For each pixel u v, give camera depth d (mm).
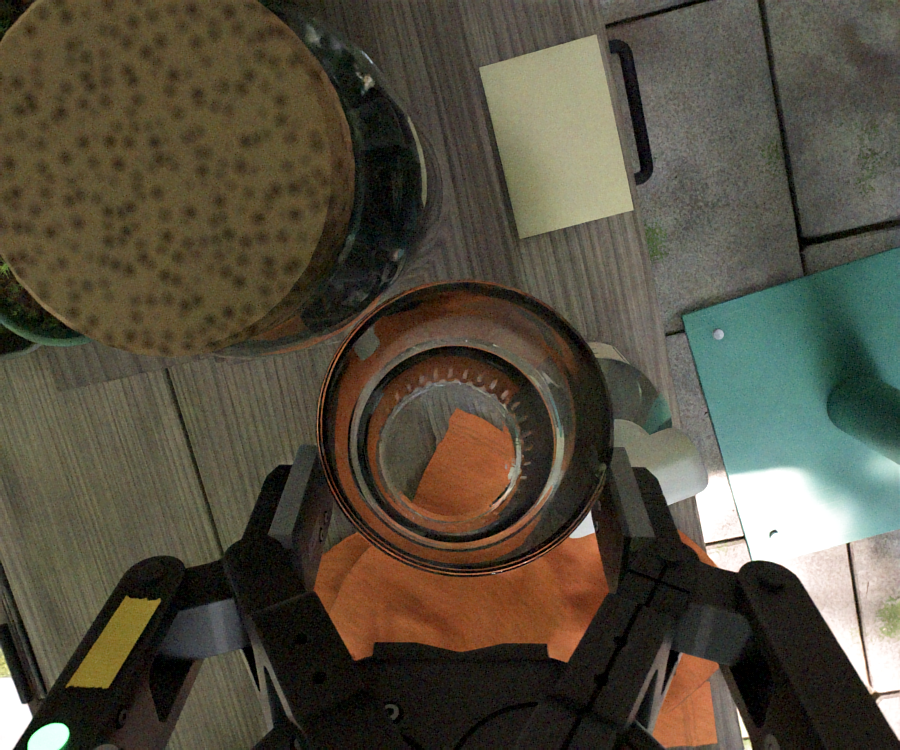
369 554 522
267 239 158
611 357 399
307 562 167
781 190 1266
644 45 1241
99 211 159
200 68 153
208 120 154
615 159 471
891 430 1089
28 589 559
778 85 1237
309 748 105
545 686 124
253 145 155
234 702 563
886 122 1234
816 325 1288
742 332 1299
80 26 153
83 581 554
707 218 1283
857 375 1298
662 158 1271
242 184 156
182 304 162
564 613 496
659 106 1256
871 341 1286
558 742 106
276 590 142
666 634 127
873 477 1327
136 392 525
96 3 152
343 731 107
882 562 1367
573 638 497
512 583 521
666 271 1303
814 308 1283
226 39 151
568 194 478
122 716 121
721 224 1283
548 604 501
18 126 158
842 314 1281
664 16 1231
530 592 513
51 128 157
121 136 156
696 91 1248
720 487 1364
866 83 1226
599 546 185
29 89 156
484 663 128
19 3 347
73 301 163
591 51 462
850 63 1223
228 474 531
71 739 114
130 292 162
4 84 156
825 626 134
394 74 311
